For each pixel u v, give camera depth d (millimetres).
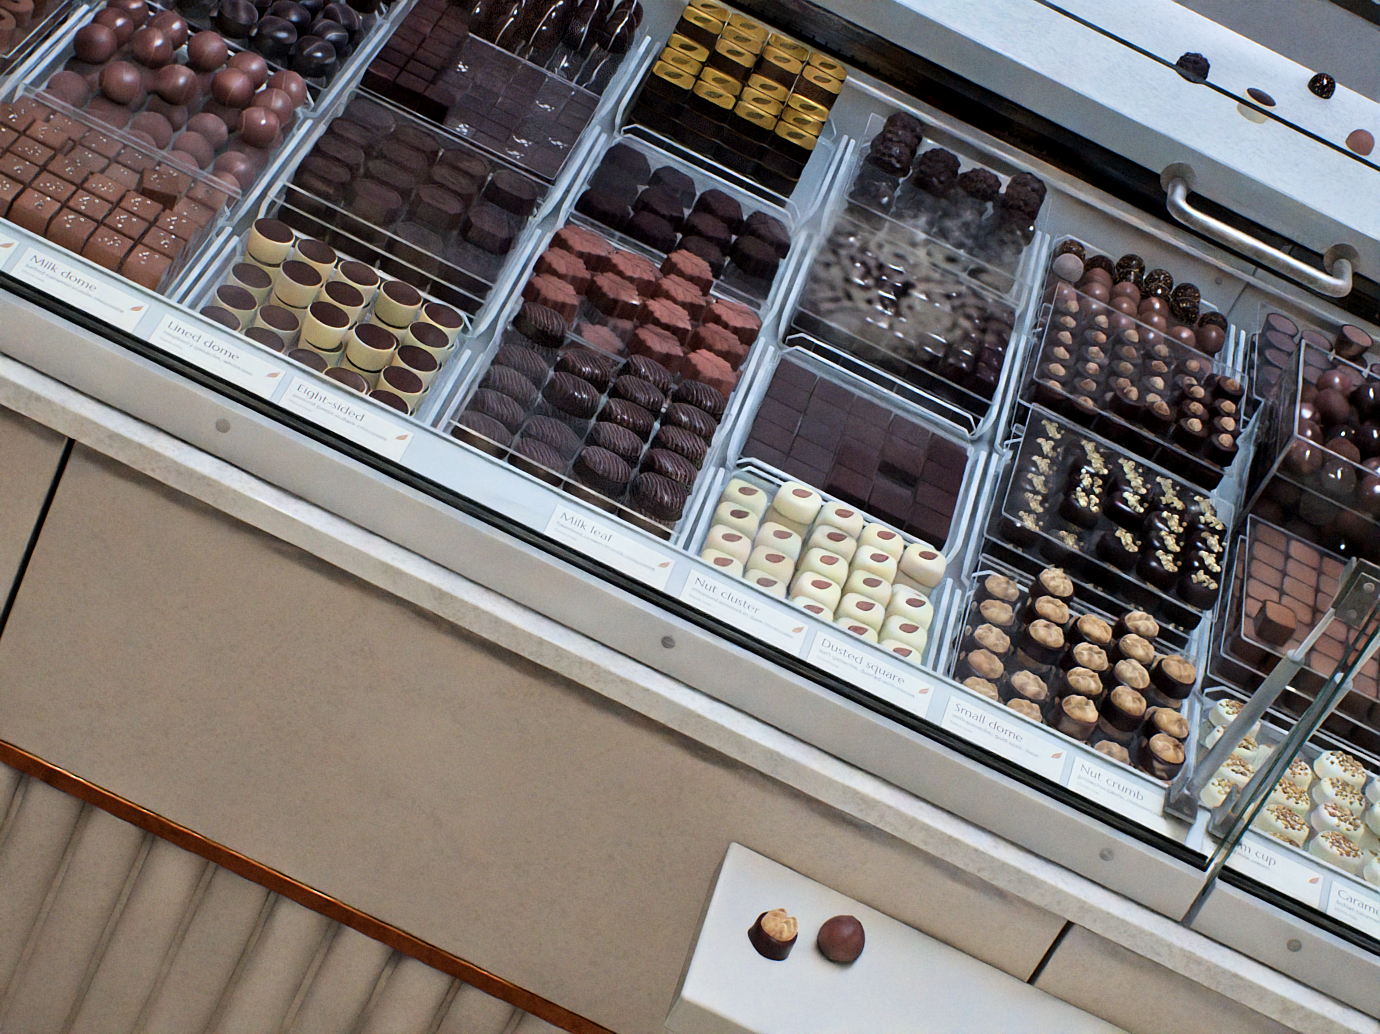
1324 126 2737
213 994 2102
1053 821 1901
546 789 1956
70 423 1878
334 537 1881
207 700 1974
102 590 1947
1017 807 1901
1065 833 1903
